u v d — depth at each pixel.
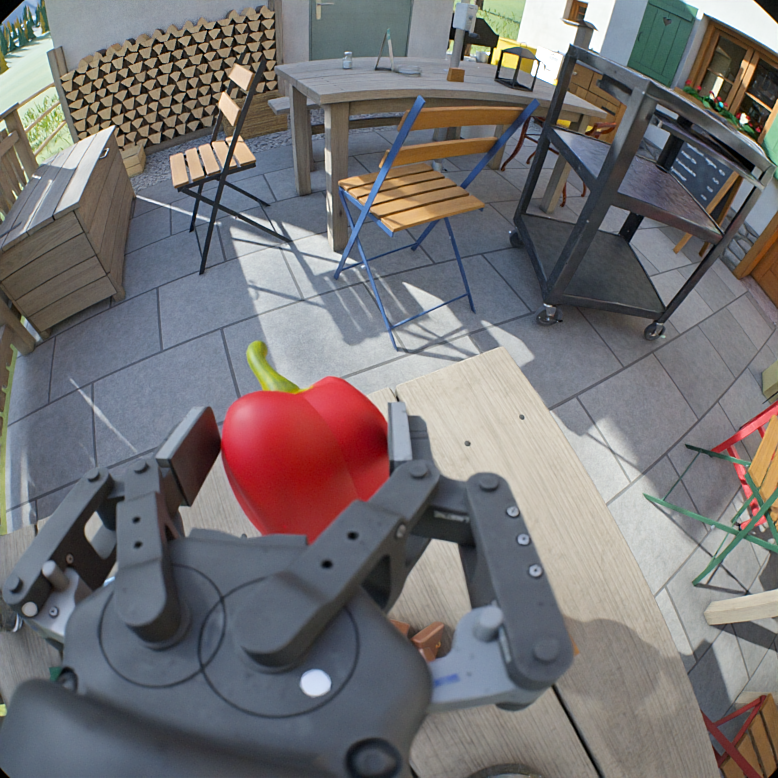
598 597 0.286
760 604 0.628
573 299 1.298
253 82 0.898
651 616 0.273
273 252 1.561
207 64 1.785
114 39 1.314
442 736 0.220
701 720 0.196
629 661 0.250
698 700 0.695
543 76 4.294
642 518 1.072
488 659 0.059
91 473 0.093
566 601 0.285
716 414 1.326
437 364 1.318
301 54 2.258
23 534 0.255
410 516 0.086
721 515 1.076
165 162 2.097
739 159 0.709
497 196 1.971
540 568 0.069
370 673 0.052
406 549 0.100
